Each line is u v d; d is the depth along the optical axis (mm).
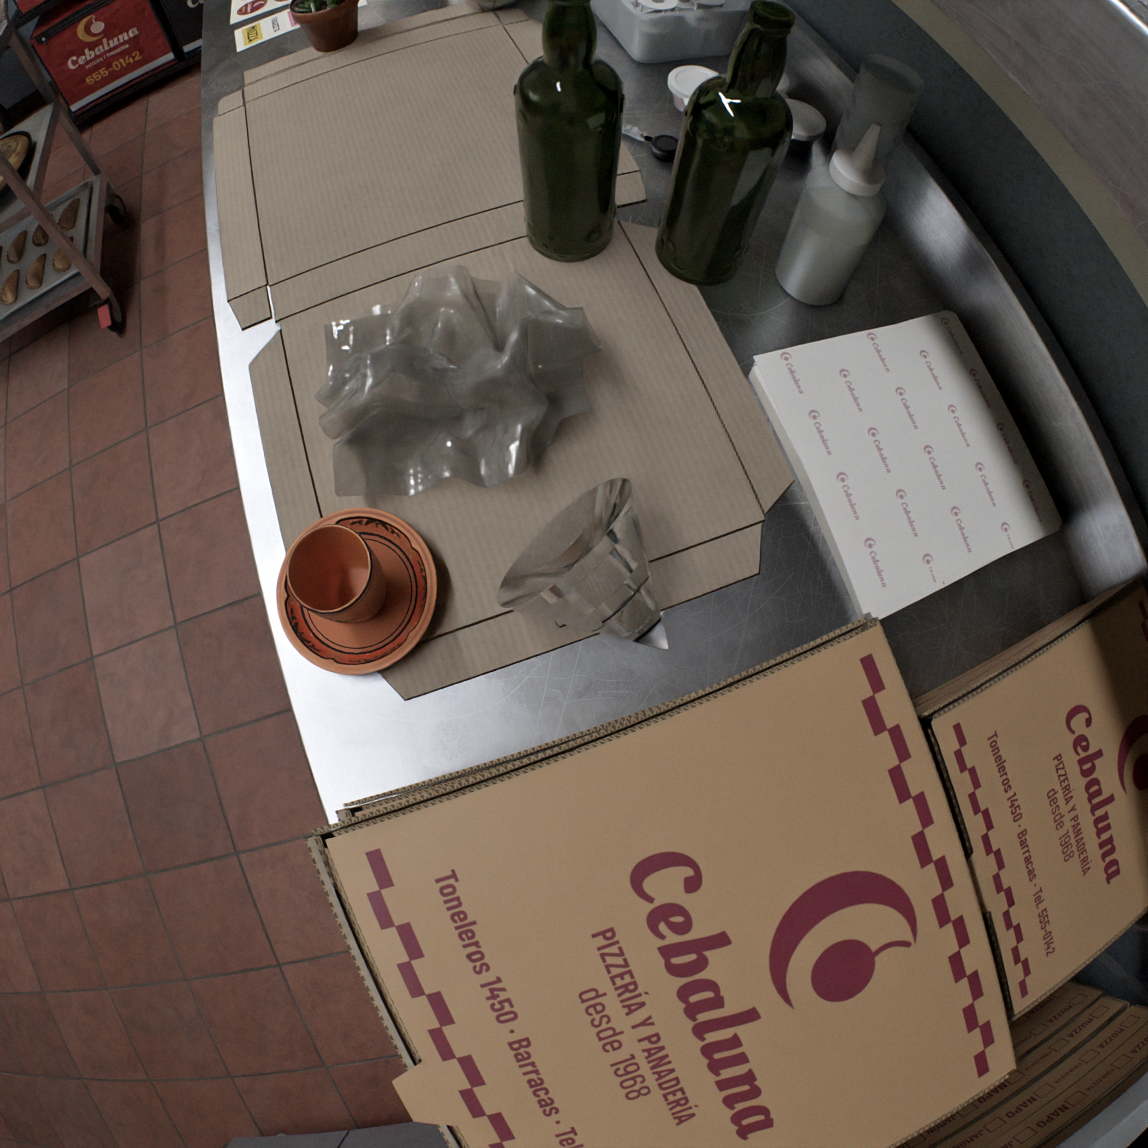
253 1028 1217
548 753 372
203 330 1650
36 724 1386
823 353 571
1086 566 527
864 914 341
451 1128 315
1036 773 406
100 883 1291
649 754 368
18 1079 1105
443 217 639
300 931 1284
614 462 570
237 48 748
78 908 1273
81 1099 1114
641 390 587
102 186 1557
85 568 1488
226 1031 1211
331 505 563
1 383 1639
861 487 540
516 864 353
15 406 1615
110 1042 1177
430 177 654
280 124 688
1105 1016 457
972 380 567
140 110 1941
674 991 333
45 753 1369
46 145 1201
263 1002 1236
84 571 1486
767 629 538
